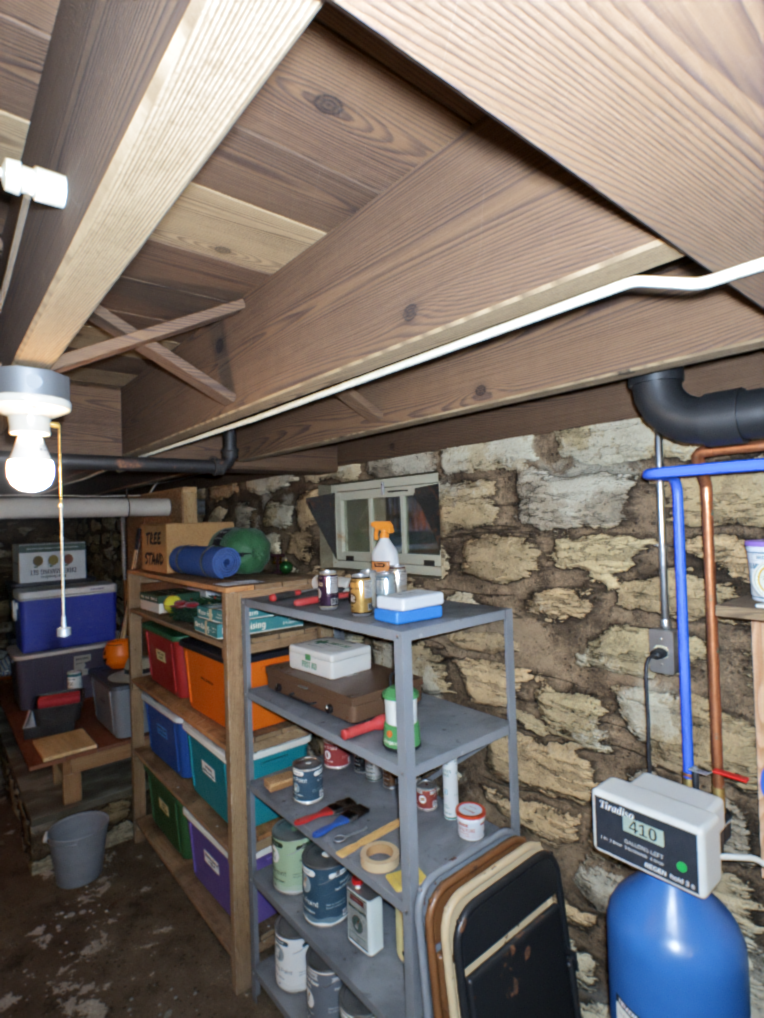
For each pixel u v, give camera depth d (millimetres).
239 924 2090
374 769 2040
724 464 1000
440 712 1772
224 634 2109
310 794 1896
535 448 1653
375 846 1604
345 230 861
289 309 997
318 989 1801
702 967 973
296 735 2320
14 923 2495
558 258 574
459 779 1915
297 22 264
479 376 1189
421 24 236
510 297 621
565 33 243
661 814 999
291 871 1946
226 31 267
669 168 342
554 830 1611
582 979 1554
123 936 2395
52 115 526
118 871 2848
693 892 955
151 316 1250
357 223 837
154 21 295
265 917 2273
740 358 1230
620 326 947
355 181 774
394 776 1986
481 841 1533
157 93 305
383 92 613
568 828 1577
